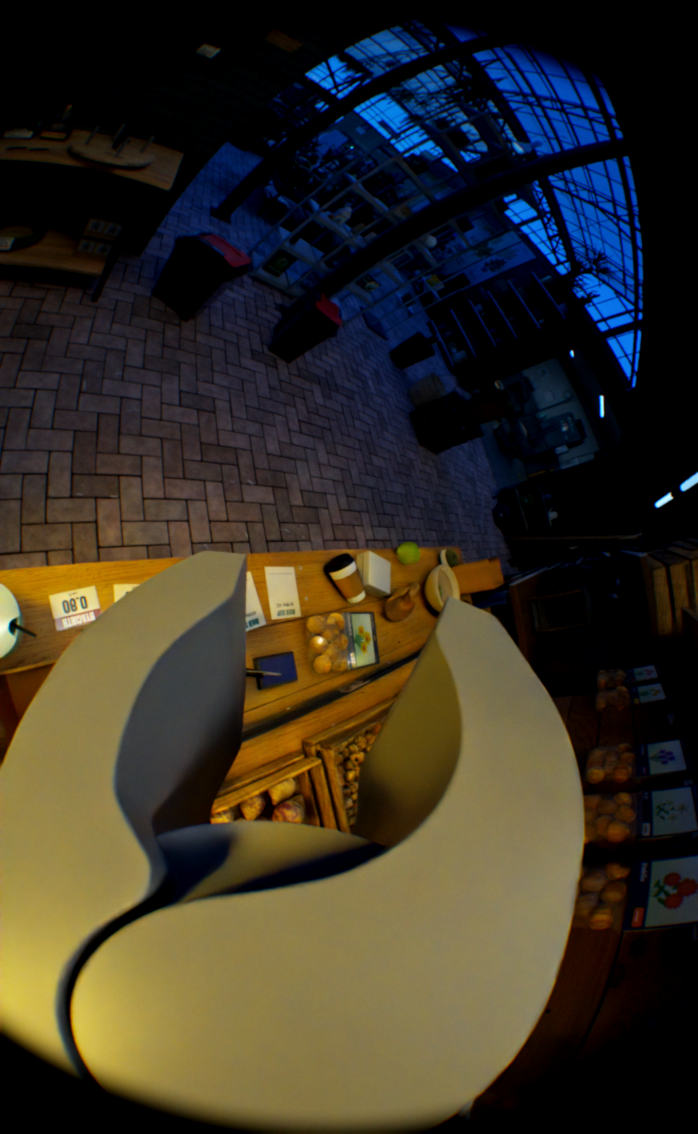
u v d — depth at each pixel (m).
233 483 1.676
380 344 3.490
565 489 4.839
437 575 1.053
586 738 0.794
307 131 1.121
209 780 0.085
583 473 4.591
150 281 1.410
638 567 1.060
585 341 4.056
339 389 2.585
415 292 6.020
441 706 0.059
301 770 0.534
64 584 0.401
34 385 0.952
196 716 0.067
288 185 2.187
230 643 0.075
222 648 0.071
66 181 0.537
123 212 0.802
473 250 4.879
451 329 5.352
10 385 0.866
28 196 0.476
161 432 1.415
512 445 6.968
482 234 8.364
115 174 0.479
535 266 4.170
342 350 2.796
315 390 2.346
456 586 1.161
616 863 0.256
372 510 2.523
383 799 0.075
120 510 1.231
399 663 0.884
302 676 0.689
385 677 0.882
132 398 1.317
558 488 4.919
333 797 0.592
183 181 0.898
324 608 0.774
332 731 0.676
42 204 0.591
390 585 0.982
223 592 0.069
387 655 0.907
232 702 0.088
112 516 1.199
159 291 1.402
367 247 1.716
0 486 0.855
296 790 0.598
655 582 1.021
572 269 3.397
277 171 2.142
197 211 1.748
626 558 1.559
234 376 1.803
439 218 1.385
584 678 1.224
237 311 1.912
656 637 1.014
